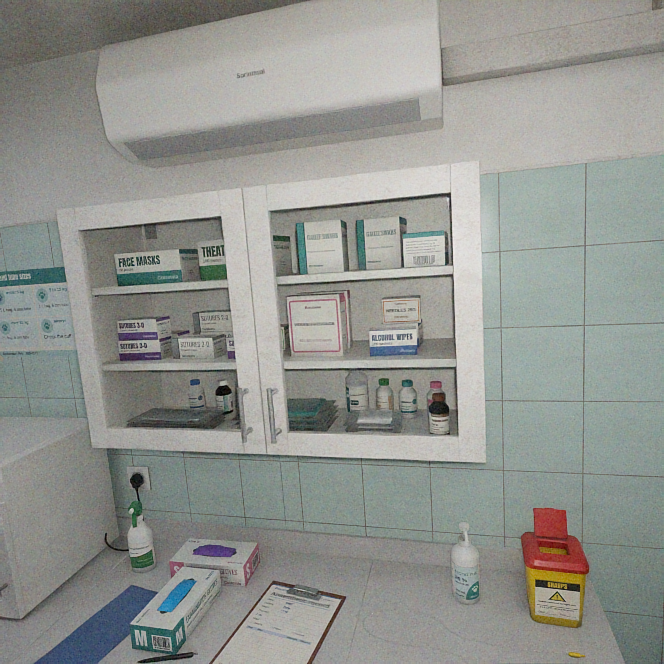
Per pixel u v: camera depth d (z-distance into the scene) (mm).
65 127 1497
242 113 1150
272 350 1092
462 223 946
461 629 1162
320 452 1104
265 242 1054
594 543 1296
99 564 1530
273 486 1516
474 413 1001
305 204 1018
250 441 1145
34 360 1672
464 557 1225
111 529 1628
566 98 1147
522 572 1345
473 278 957
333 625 1204
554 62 1097
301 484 1490
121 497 1675
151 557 1477
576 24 1063
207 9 1253
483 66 1122
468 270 957
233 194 1054
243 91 1134
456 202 942
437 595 1284
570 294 1210
